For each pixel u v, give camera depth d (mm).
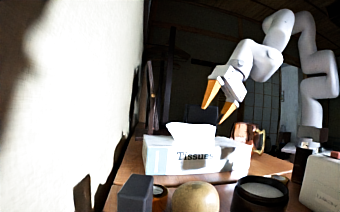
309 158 149
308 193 136
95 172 164
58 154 82
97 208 164
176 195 125
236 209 137
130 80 499
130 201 85
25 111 52
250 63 410
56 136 80
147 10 617
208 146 283
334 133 2305
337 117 2279
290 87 3932
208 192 121
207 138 337
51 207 67
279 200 114
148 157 247
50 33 63
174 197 126
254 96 2217
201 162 270
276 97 2315
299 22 471
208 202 114
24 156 51
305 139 494
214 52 2089
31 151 56
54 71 74
